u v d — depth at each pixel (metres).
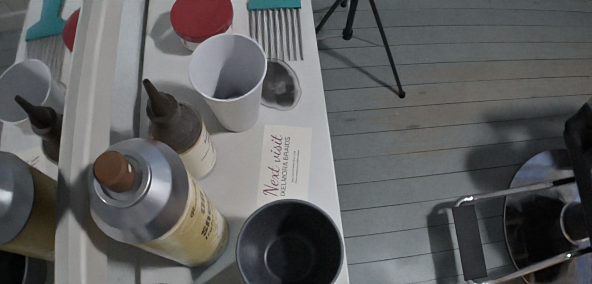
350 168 1.393
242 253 0.354
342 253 0.348
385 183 1.380
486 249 1.314
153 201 0.223
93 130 0.277
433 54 1.570
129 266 0.378
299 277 0.398
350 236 1.313
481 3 1.680
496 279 1.129
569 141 1.023
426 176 1.395
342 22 1.599
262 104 0.469
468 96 1.513
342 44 1.563
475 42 1.603
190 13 0.460
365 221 1.332
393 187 1.377
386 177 1.388
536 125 1.487
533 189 1.081
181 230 0.257
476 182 1.396
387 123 1.457
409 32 1.600
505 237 1.322
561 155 1.432
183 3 0.464
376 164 1.402
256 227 0.375
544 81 1.560
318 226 0.383
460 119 1.477
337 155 1.407
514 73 1.563
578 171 0.991
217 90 0.442
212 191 0.432
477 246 1.175
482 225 1.343
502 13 1.669
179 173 0.241
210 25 0.455
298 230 0.409
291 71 0.486
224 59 0.411
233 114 0.398
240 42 0.389
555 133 1.480
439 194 1.375
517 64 1.579
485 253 1.309
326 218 0.359
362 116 1.462
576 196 1.354
